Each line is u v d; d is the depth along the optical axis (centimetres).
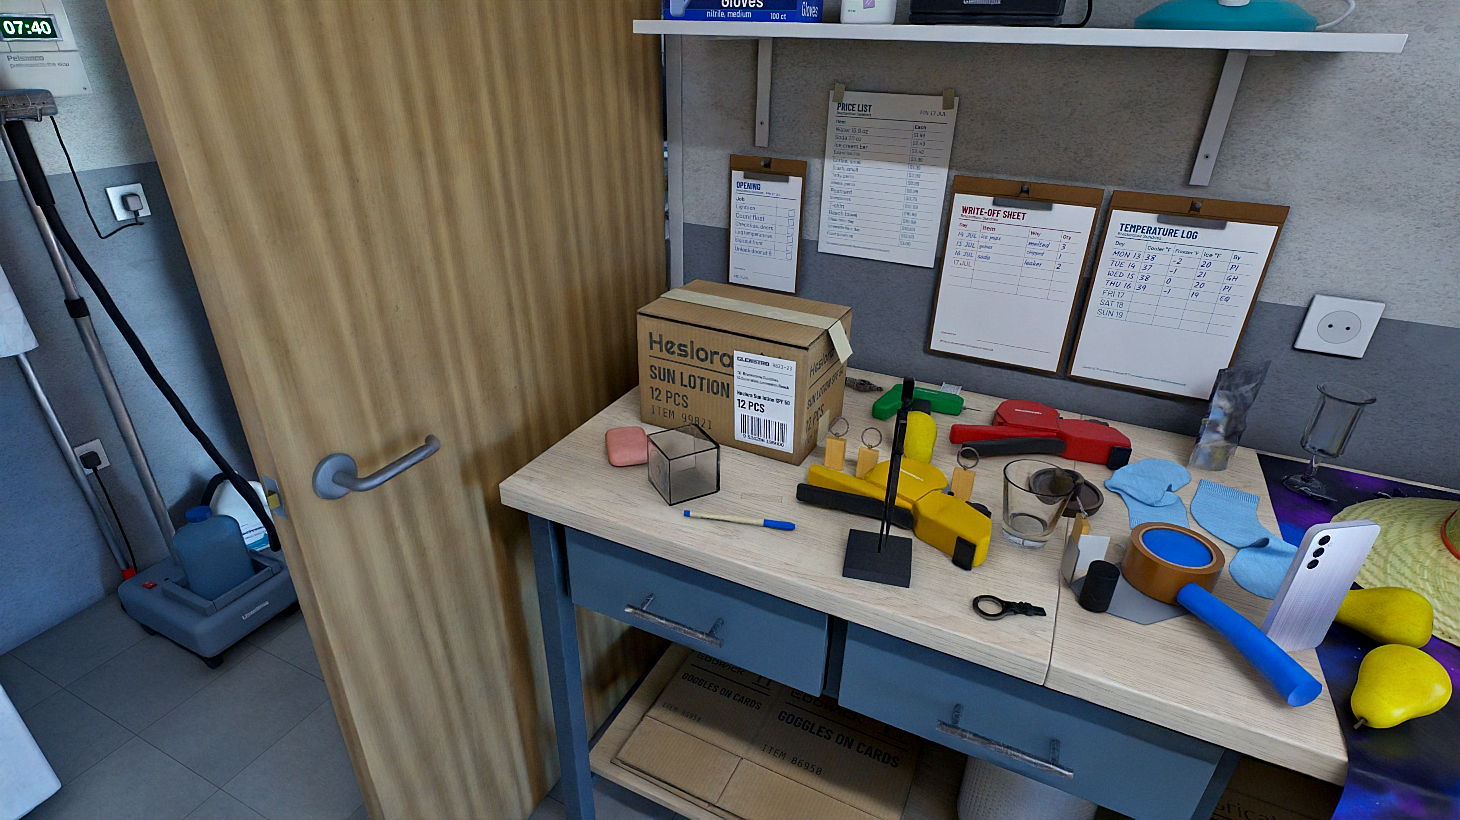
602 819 156.5
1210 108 105.2
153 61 66.5
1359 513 101.7
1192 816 84.5
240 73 73.2
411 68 90.3
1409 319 105.1
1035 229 120.3
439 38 92.9
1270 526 101.4
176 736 172.6
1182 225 111.2
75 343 193.2
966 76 117.0
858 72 123.7
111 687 184.8
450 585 117.6
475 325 109.7
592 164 125.8
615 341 144.4
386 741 112.6
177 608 186.1
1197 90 105.0
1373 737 70.7
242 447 240.4
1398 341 106.7
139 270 202.8
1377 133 98.5
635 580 107.0
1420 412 109.0
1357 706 71.5
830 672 100.2
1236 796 122.1
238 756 168.2
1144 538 90.0
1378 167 99.9
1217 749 77.4
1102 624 83.9
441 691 121.4
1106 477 111.8
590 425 123.2
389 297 94.9
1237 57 100.8
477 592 124.0
